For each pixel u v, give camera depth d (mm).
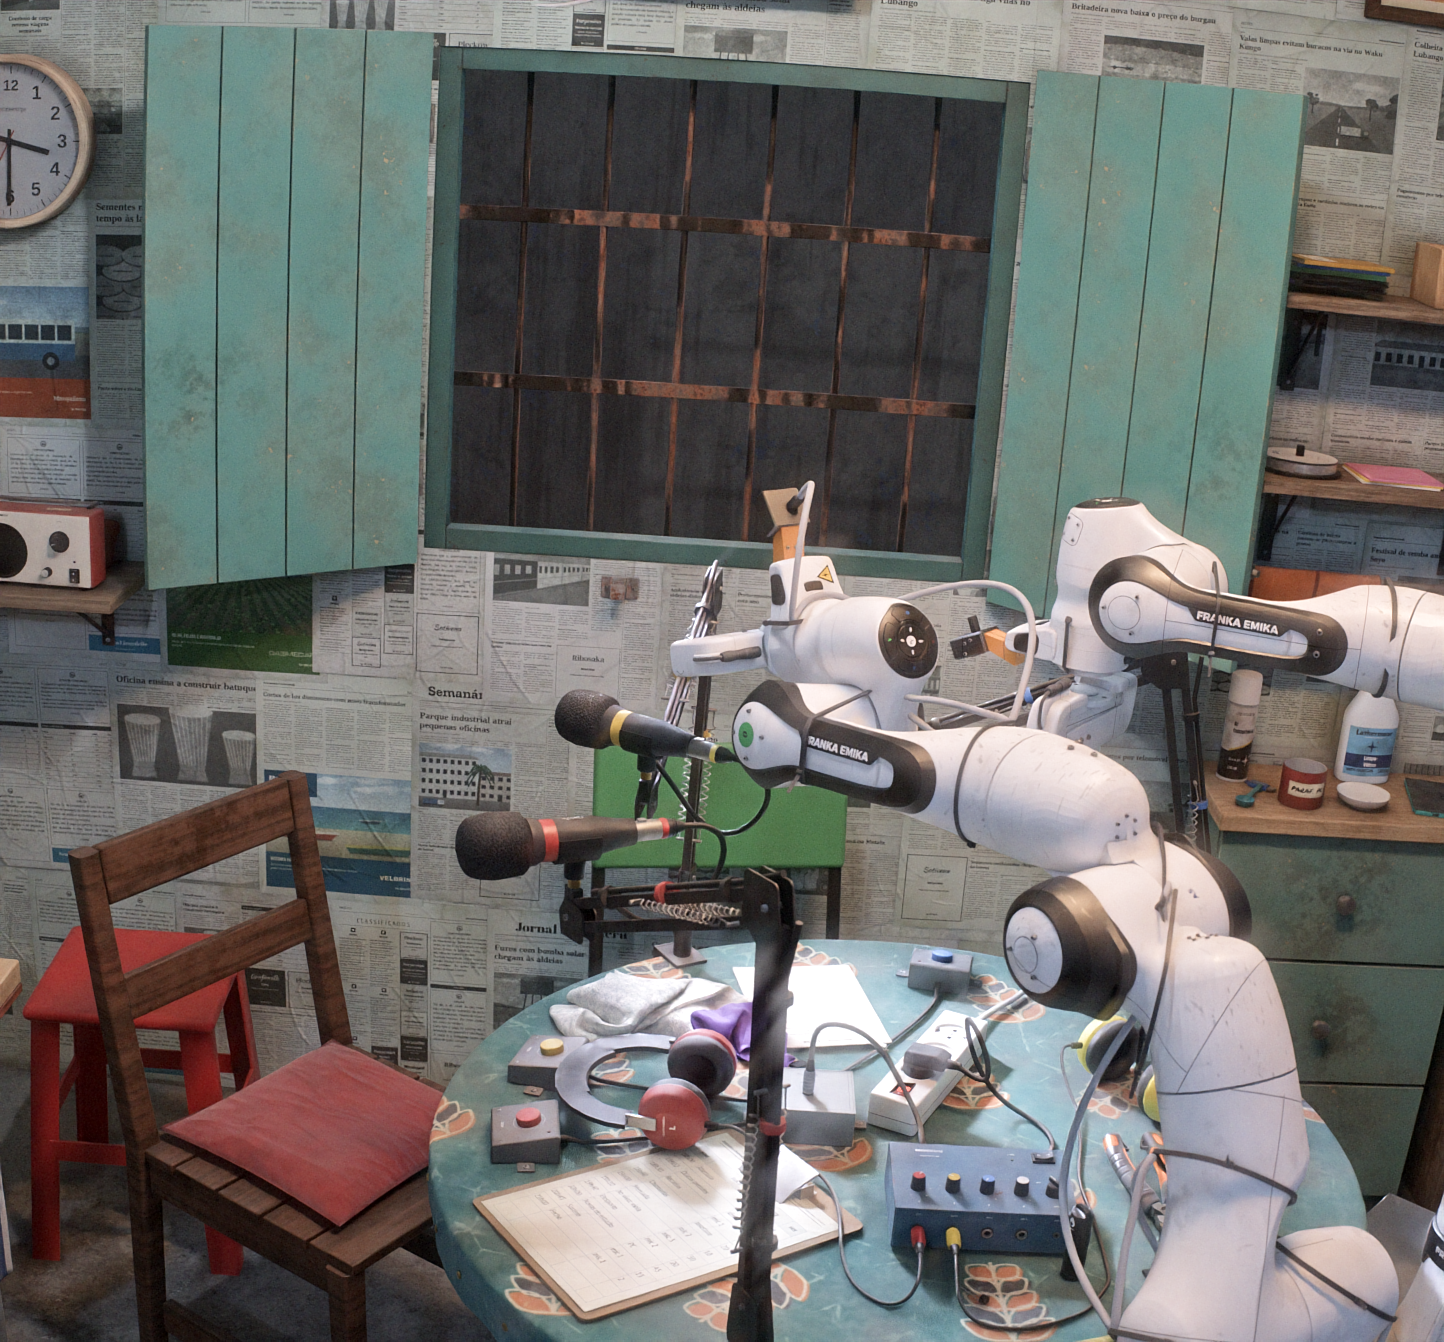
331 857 3193
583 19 2740
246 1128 2375
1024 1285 1729
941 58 2743
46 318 2908
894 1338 1644
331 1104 2453
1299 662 1740
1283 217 2498
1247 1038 1351
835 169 5686
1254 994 1362
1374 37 2702
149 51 2512
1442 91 2723
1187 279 2624
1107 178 2680
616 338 5877
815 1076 1966
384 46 2697
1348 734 2999
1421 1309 1843
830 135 5652
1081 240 2733
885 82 2761
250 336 2732
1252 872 2905
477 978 3259
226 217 2653
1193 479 2685
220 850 2490
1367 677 1741
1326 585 2907
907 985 2313
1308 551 2968
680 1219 1799
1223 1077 1348
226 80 2586
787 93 5615
